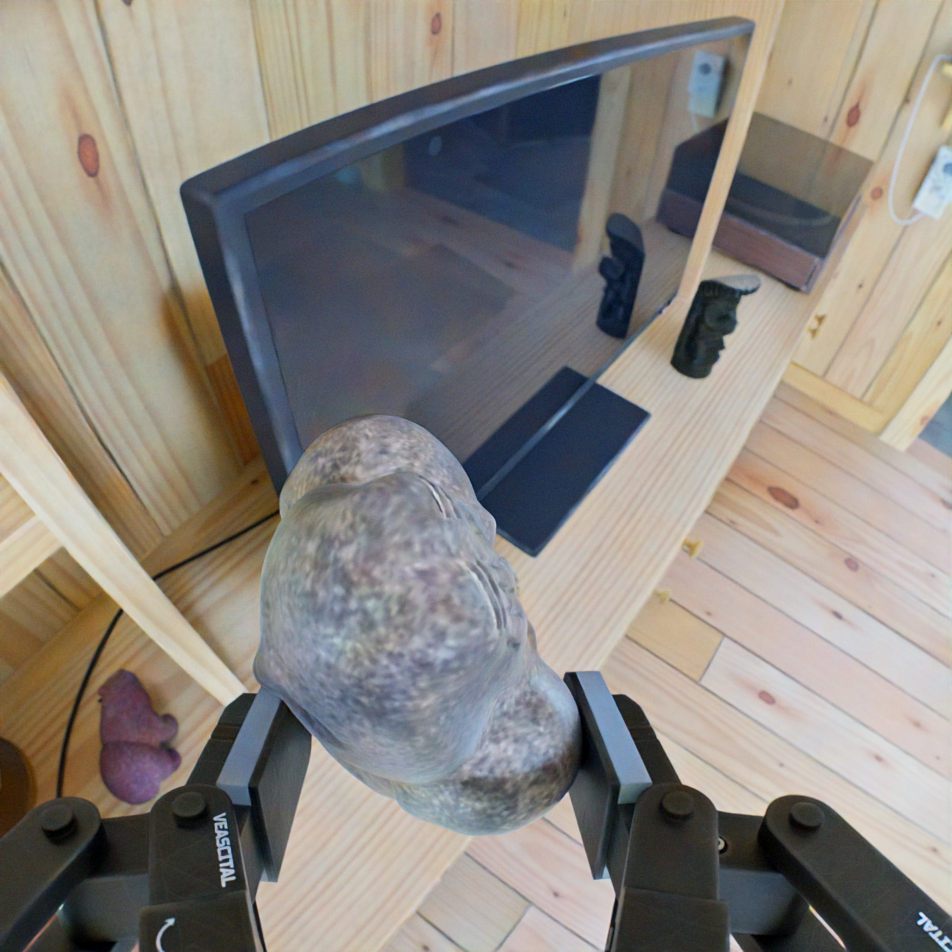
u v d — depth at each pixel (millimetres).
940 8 876
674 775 91
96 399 450
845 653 1203
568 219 415
